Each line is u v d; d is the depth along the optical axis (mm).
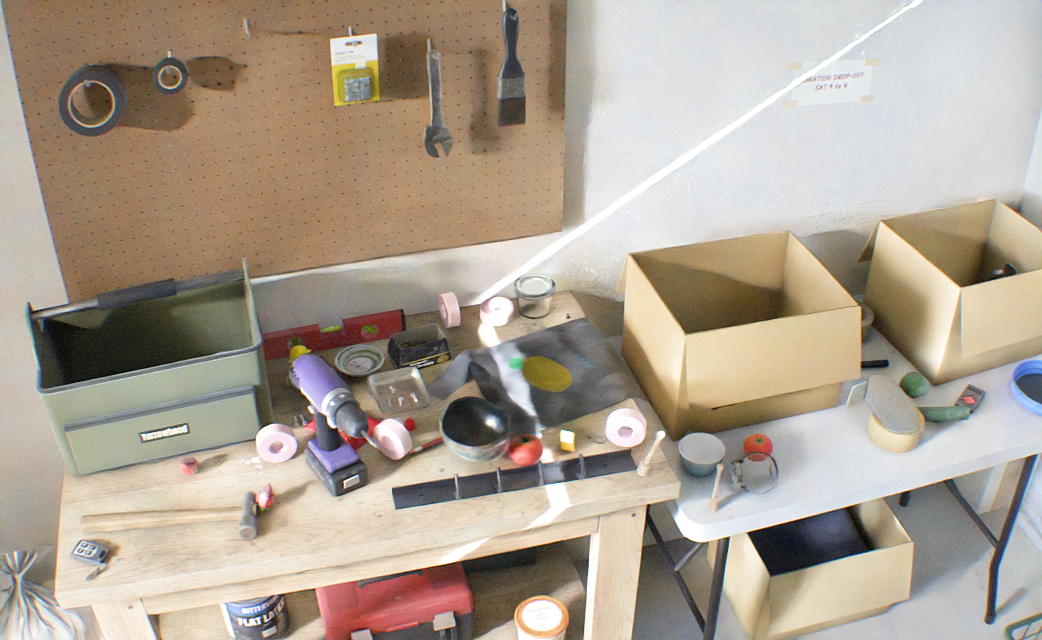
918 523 2856
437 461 1809
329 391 1629
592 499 1734
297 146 1872
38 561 2274
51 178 1761
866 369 2234
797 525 2643
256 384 1776
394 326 2093
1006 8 2144
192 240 1916
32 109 1679
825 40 2074
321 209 1958
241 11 1699
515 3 1831
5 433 2057
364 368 2010
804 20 2034
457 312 2098
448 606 2141
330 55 1791
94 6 1614
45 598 2050
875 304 2341
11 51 1609
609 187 2138
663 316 1988
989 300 2063
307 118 1847
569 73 1968
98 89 1698
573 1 1885
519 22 1854
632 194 2163
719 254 2194
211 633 2241
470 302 2205
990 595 2484
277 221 1946
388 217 2008
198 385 1735
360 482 1745
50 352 1802
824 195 2303
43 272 1885
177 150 1807
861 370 2231
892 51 2132
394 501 1723
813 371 1985
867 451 2015
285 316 2098
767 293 2293
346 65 1762
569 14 1898
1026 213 2471
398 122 1902
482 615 2306
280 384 1982
